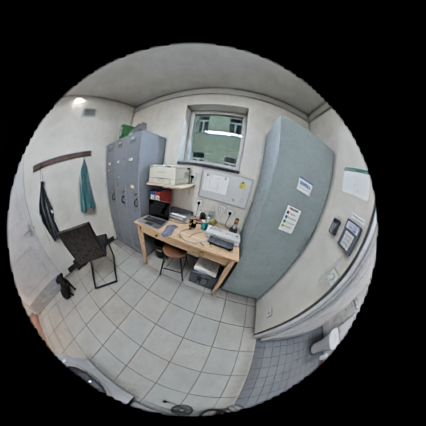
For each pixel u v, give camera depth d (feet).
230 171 3.355
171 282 4.336
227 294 4.075
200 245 3.089
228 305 3.595
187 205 4.731
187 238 3.298
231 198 3.835
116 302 2.848
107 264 4.232
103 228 4.899
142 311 2.912
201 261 4.377
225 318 3.080
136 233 4.761
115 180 3.827
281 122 0.948
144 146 2.796
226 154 20.800
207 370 1.229
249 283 3.341
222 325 2.823
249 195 3.487
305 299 1.202
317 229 1.550
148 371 0.939
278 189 1.818
